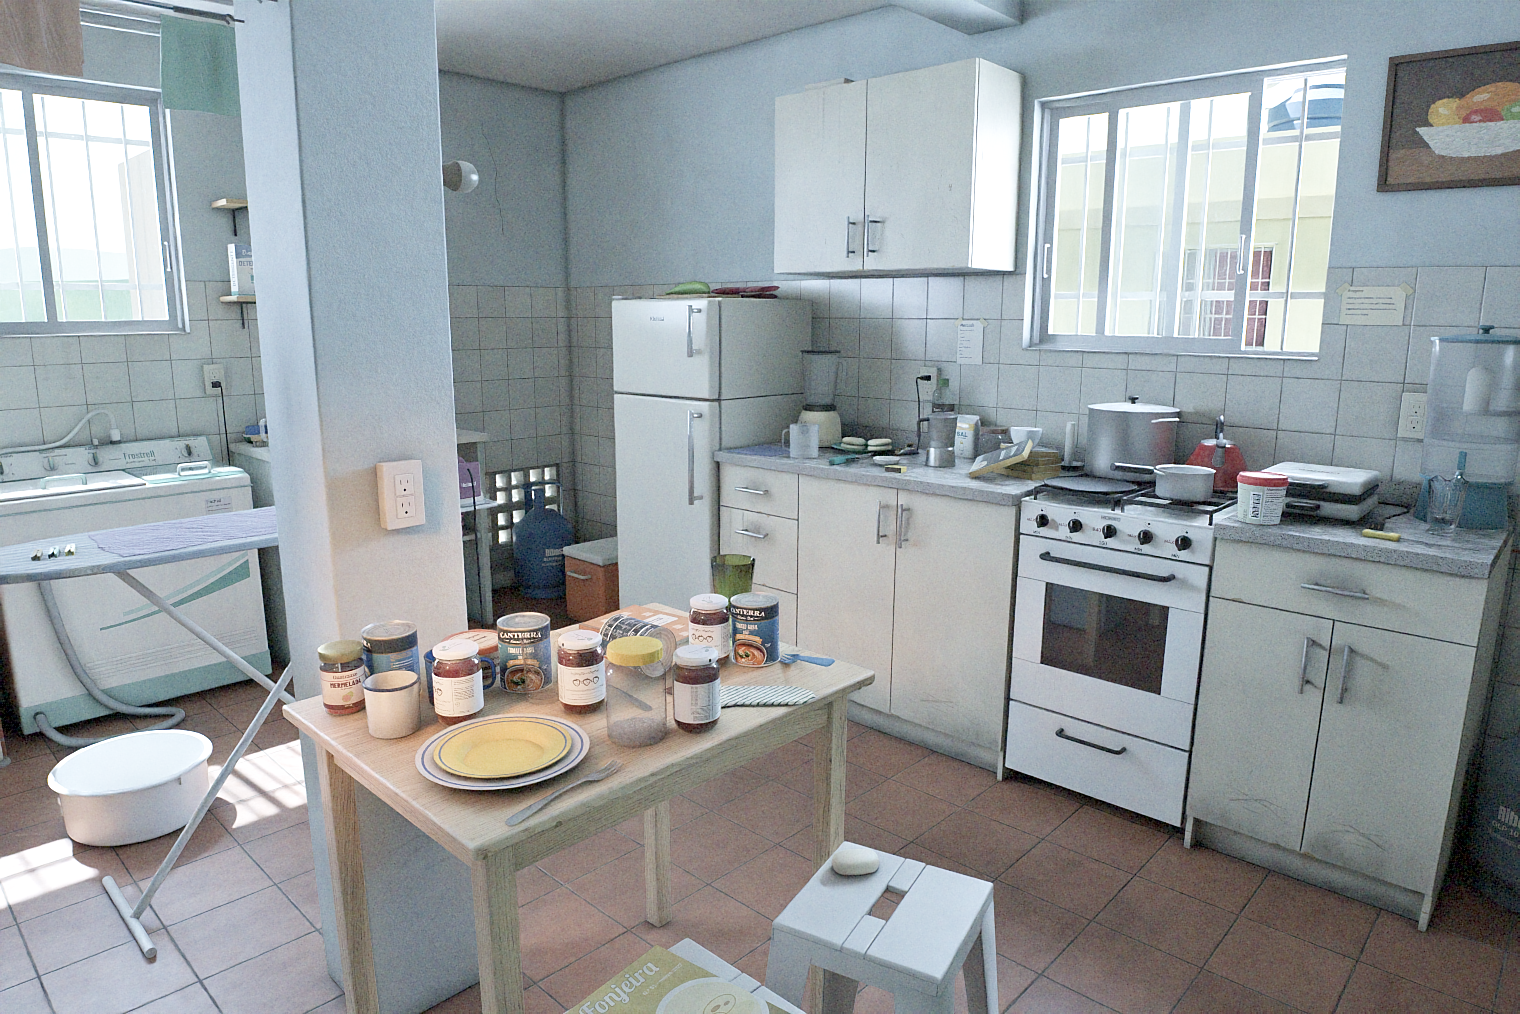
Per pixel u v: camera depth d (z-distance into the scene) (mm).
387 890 1755
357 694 1479
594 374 4787
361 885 1577
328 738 1396
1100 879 2306
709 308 3302
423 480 1697
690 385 3417
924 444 3467
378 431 1623
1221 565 2266
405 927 1793
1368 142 2400
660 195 4273
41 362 3260
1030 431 2839
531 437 4808
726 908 2199
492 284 4529
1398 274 2396
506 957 1211
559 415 4913
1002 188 3010
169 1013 1823
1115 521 2444
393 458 1650
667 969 1320
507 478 4773
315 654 1712
